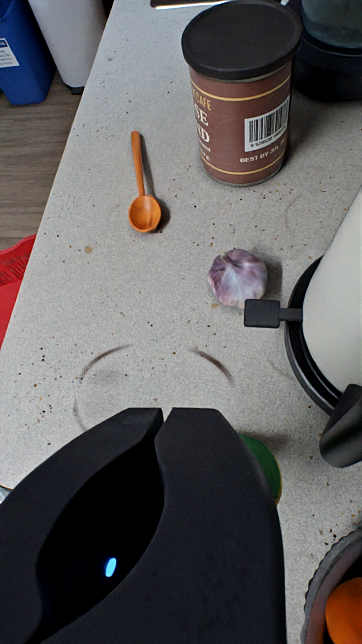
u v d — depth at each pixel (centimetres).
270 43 33.0
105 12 183.7
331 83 45.4
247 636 6.0
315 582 25.6
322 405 32.3
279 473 26.4
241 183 44.0
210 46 34.0
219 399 35.0
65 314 40.9
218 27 35.0
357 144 44.8
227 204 43.9
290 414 33.6
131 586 6.9
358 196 22.1
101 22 179.9
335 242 25.5
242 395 34.8
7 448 35.9
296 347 34.0
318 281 28.6
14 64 183.8
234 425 33.9
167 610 6.4
